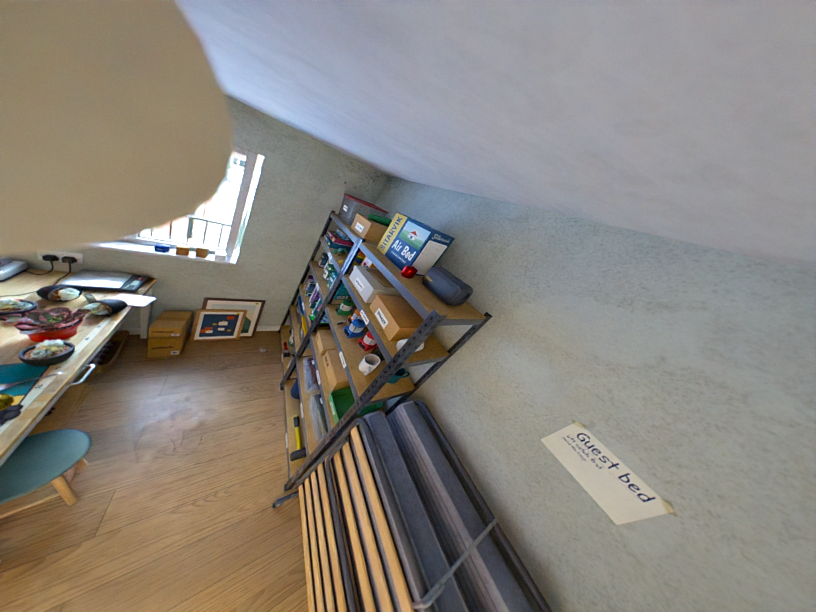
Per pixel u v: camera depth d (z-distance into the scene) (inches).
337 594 26.06
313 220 68.98
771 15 4.80
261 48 16.84
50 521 35.60
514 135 14.10
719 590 15.42
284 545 42.38
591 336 23.60
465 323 29.52
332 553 28.52
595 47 6.91
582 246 25.94
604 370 22.27
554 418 24.57
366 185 68.75
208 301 71.25
